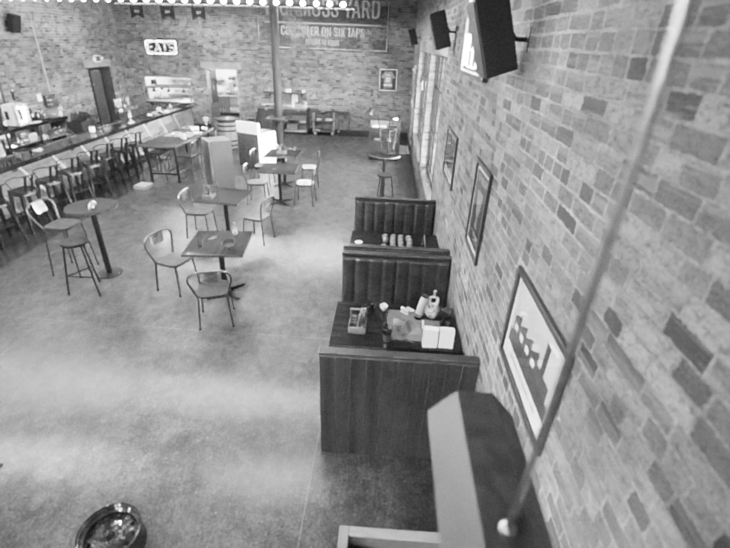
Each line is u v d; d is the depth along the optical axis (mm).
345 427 3557
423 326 4108
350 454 3712
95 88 14969
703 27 1065
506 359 2505
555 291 1911
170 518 3143
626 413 1315
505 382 2550
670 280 1151
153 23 14769
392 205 6348
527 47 2475
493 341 2864
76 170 8348
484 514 783
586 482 1526
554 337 1830
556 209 1952
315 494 3368
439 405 1079
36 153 8113
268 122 15628
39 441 3675
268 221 8299
